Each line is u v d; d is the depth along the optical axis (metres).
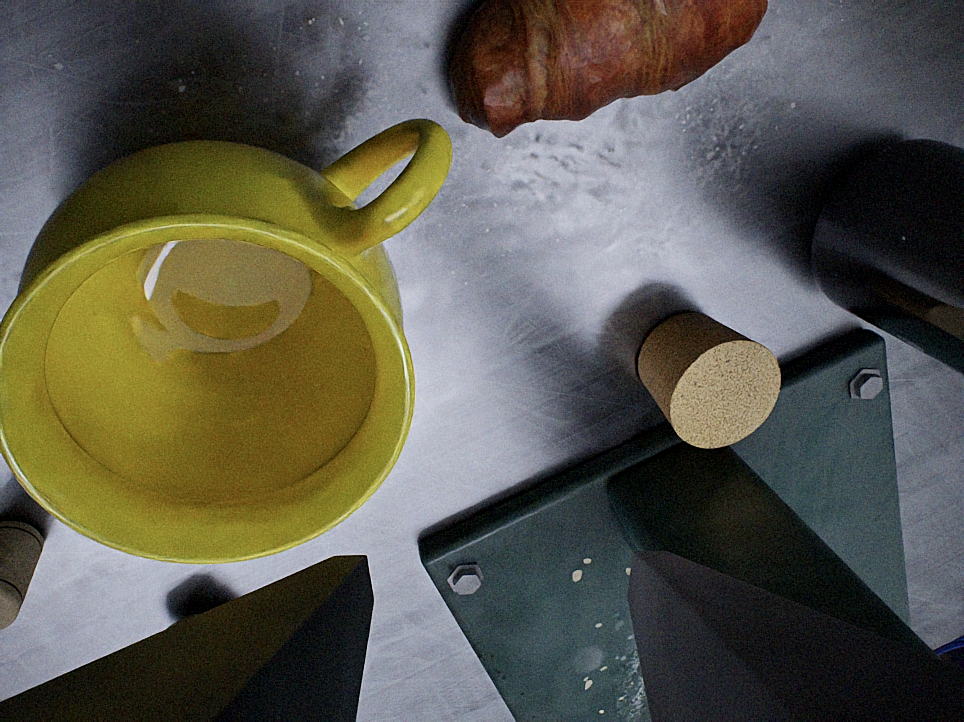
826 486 0.386
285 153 0.257
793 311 0.346
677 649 0.088
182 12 0.231
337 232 0.196
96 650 0.331
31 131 0.235
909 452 0.412
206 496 0.228
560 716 0.415
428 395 0.316
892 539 0.420
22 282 0.195
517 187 0.284
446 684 0.401
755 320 0.343
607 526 0.358
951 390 0.398
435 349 0.307
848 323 0.358
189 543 0.208
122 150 0.244
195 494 0.229
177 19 0.231
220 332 0.270
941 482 0.431
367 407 0.247
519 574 0.358
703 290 0.328
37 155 0.238
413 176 0.184
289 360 0.277
